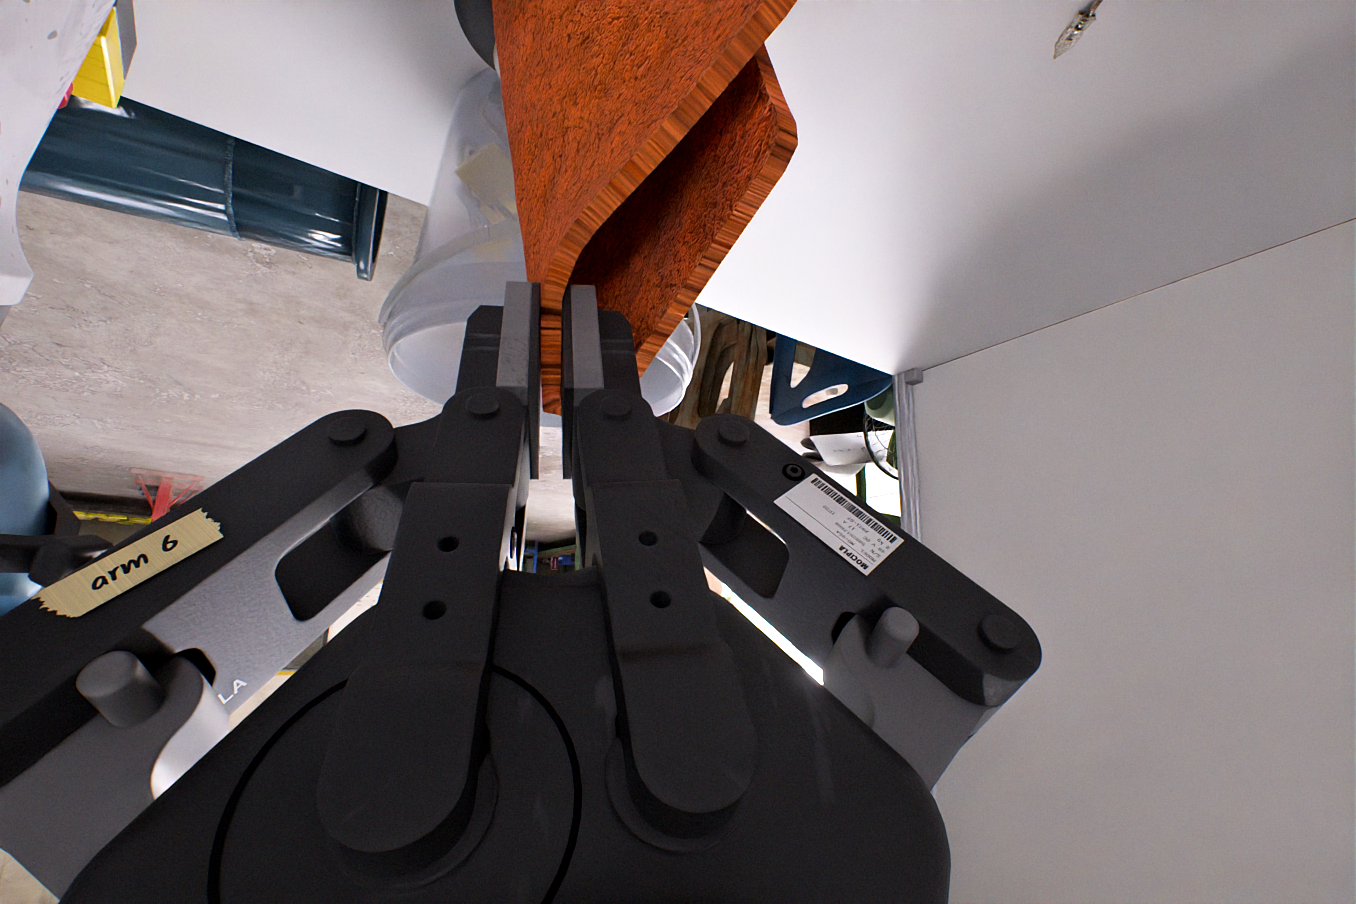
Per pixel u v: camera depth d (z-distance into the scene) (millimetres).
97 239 2221
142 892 54
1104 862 654
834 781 70
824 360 1408
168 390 3654
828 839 66
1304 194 553
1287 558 581
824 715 76
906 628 85
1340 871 521
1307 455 582
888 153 519
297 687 69
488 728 69
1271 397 610
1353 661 536
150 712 70
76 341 3032
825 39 420
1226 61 427
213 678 82
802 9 399
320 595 97
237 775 62
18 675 64
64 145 1094
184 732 70
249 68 447
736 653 80
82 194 1168
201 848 57
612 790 65
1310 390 588
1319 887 529
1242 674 593
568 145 145
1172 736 627
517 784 65
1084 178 541
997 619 87
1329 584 556
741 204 116
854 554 93
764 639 83
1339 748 534
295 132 505
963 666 84
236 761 63
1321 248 598
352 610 6517
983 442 845
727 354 1816
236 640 82
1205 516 636
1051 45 419
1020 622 89
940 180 548
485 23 296
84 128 1091
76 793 64
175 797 60
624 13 138
